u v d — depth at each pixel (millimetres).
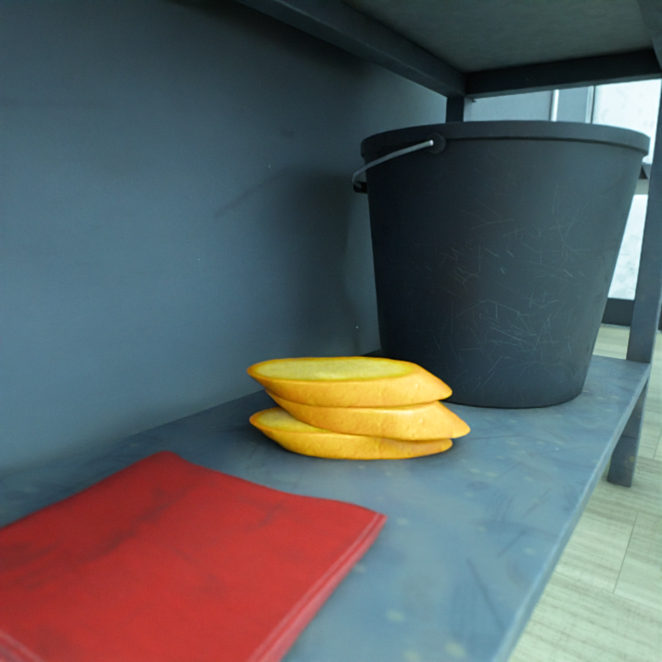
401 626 220
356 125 701
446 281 462
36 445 415
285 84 582
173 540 269
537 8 500
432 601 235
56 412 425
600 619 458
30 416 408
